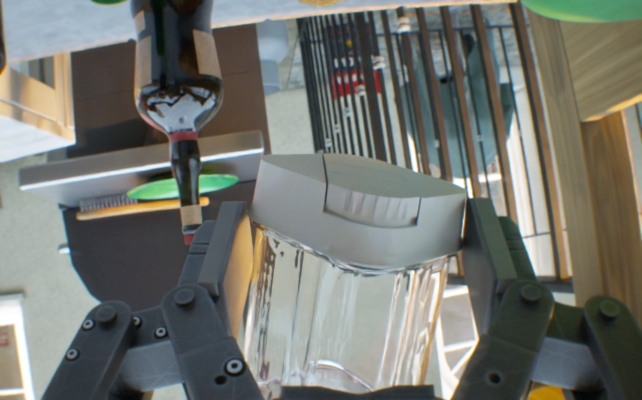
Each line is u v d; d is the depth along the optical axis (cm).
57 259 365.4
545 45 46.7
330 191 14.4
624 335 11.4
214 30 124.9
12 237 363.5
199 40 38.0
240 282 16.1
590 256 44.0
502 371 10.4
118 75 122.1
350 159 18.7
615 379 10.5
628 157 43.6
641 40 33.8
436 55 359.7
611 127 43.7
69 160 90.3
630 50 35.2
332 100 206.6
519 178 422.6
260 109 124.3
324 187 14.6
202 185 109.8
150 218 120.0
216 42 124.7
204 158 92.5
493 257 14.0
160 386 13.7
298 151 386.4
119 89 121.8
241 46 125.1
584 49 40.9
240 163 100.9
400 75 394.4
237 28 125.4
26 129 56.0
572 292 59.1
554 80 46.2
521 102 412.6
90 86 121.3
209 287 14.1
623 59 36.2
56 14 38.4
